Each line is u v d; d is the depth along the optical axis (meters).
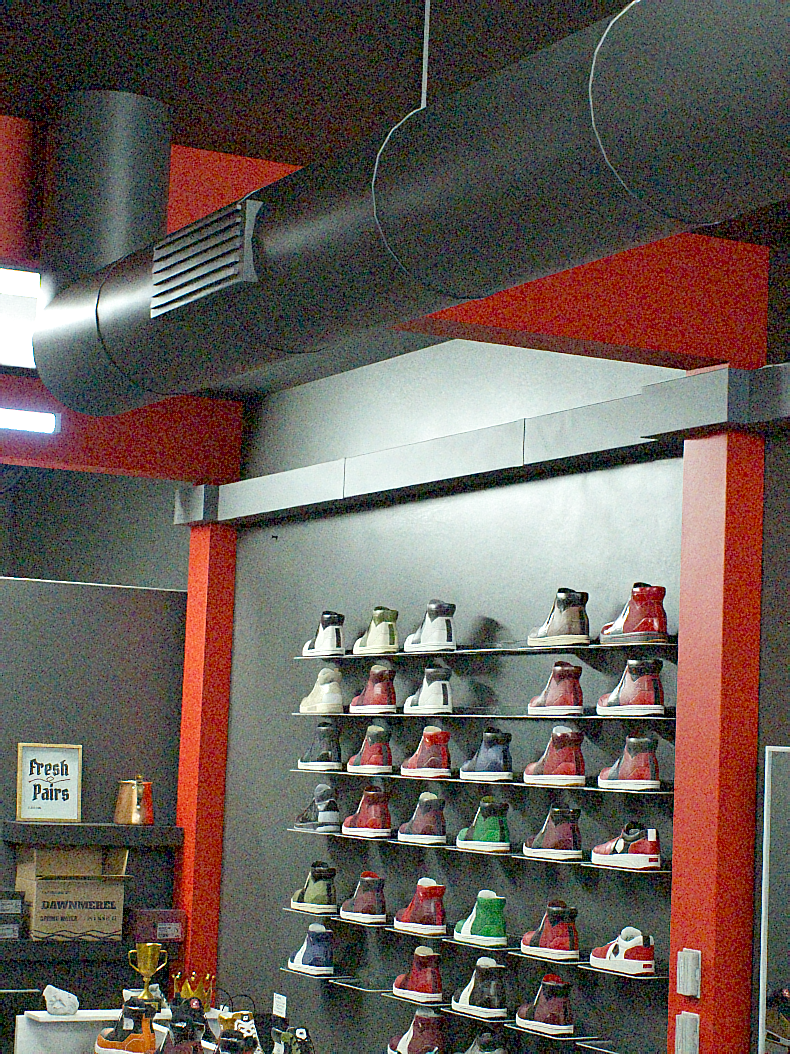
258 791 8.531
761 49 2.491
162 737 9.080
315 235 3.511
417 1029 7.025
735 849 5.726
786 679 5.695
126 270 4.297
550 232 3.017
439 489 7.415
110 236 4.703
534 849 6.455
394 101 4.725
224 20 4.240
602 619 6.484
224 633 8.858
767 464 5.840
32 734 8.826
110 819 8.953
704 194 2.738
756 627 5.805
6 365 8.314
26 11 4.234
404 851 7.446
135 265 4.258
